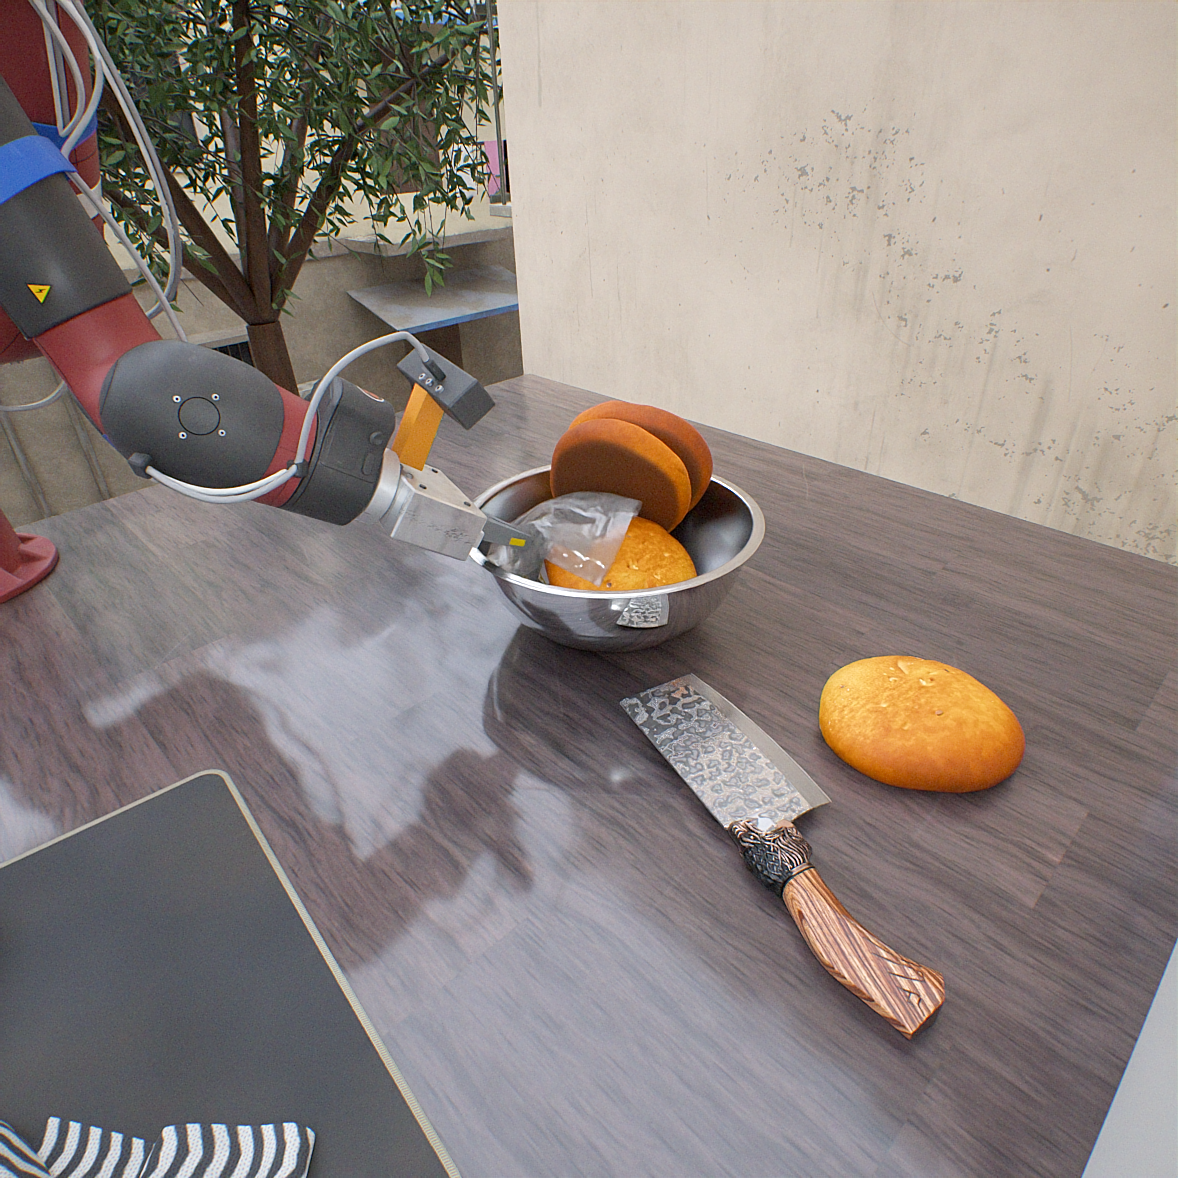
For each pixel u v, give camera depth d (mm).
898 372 1412
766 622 798
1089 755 623
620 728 667
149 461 490
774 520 993
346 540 976
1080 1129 393
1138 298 1105
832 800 591
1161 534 1205
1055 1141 389
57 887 535
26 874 544
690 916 509
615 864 546
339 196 4464
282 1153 383
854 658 742
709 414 1773
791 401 1602
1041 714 667
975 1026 441
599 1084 421
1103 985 459
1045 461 1289
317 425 548
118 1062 432
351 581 889
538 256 1967
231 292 4834
